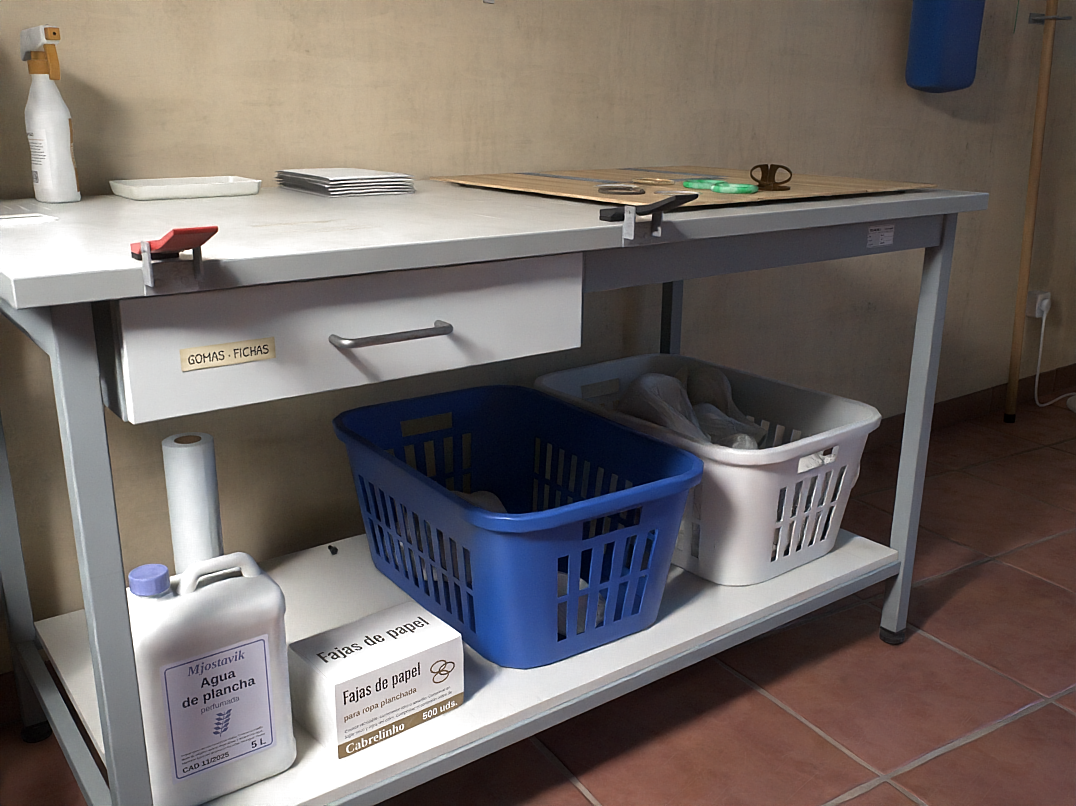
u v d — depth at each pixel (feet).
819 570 5.932
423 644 4.400
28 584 5.436
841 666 6.151
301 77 5.672
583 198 4.788
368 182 5.140
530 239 3.776
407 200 4.926
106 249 3.270
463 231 3.784
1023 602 6.956
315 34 5.661
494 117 6.491
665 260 4.392
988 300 10.670
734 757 5.288
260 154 5.636
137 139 5.231
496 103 6.475
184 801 3.854
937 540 7.931
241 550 6.146
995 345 10.980
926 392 5.879
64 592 5.562
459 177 5.829
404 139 6.145
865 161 8.873
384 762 4.186
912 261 9.665
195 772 3.859
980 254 10.361
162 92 5.250
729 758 5.280
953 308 10.298
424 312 3.651
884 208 5.041
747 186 5.074
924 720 5.618
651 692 5.864
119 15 5.042
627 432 5.604
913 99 9.074
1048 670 6.125
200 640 3.733
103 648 3.272
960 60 8.633
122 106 5.151
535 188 5.142
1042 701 5.819
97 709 4.533
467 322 3.774
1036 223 10.886
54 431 5.329
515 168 6.681
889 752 5.338
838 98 8.458
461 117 6.346
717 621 5.341
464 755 4.376
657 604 5.254
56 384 3.049
